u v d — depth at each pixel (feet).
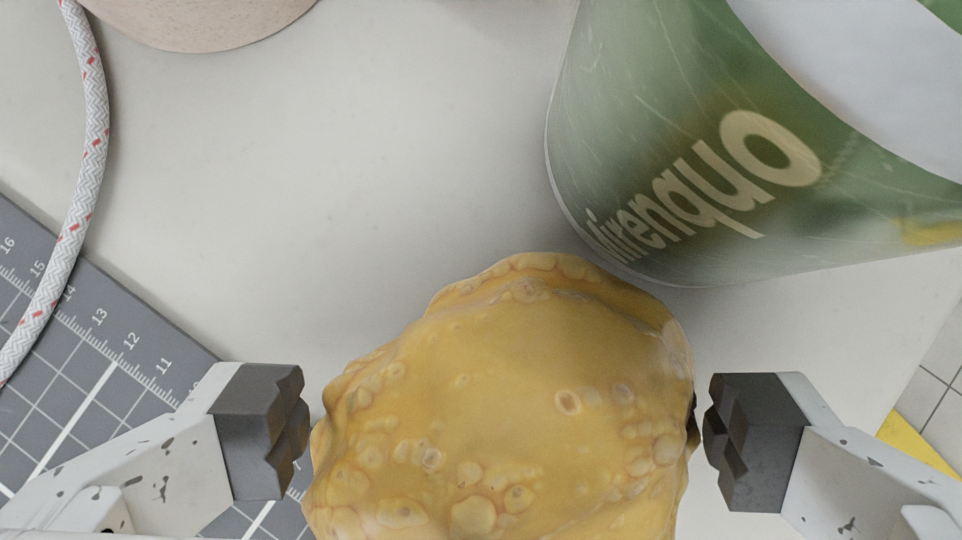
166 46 0.488
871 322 0.480
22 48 0.504
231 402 0.313
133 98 0.499
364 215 0.490
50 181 0.494
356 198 0.491
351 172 0.493
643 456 0.281
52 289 0.460
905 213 0.167
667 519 0.311
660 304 0.343
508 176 0.492
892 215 0.171
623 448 0.278
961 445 2.774
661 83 0.197
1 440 0.465
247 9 0.455
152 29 0.458
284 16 0.487
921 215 0.165
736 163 0.193
